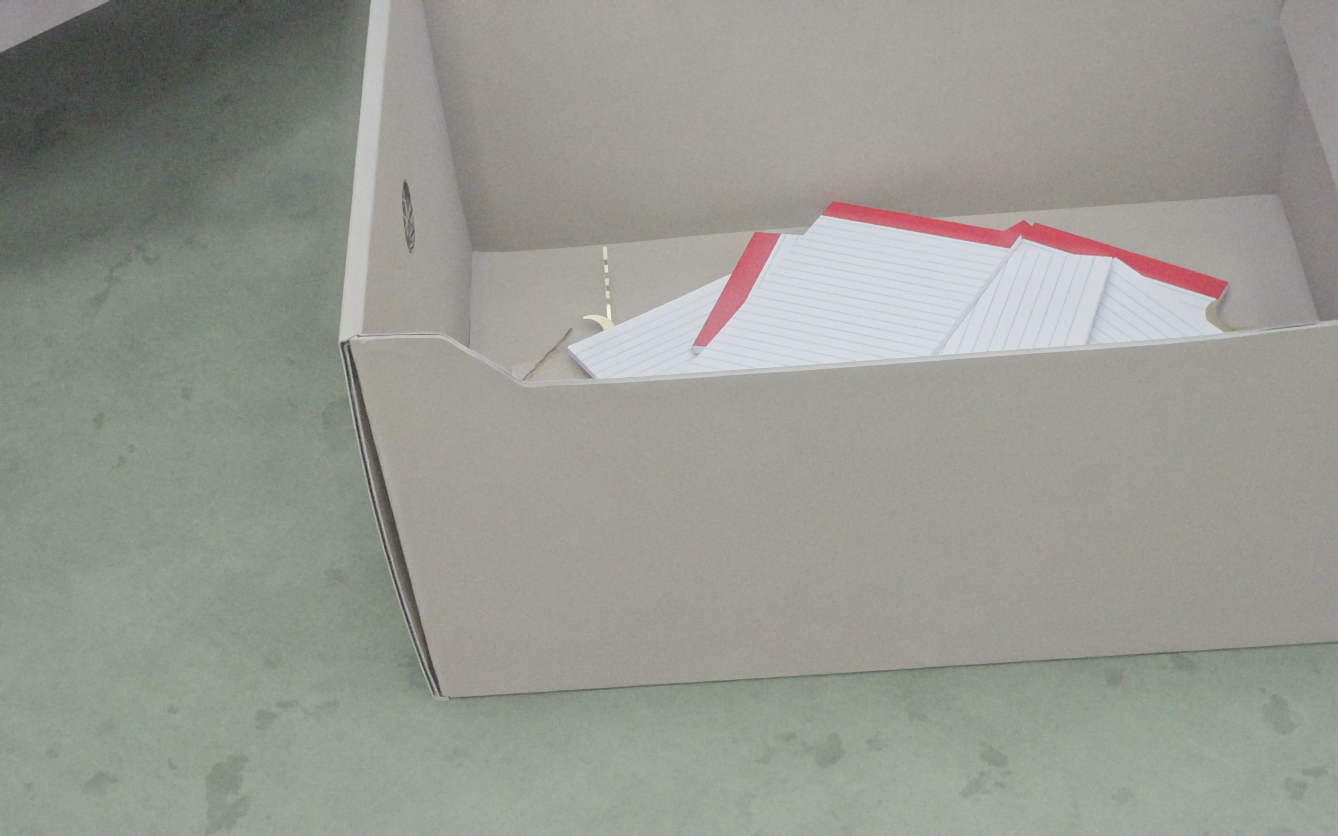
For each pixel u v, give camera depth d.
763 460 0.936
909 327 1.146
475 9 1.146
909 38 1.170
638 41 1.165
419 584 1.000
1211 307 1.182
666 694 1.060
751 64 1.180
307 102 1.375
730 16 1.157
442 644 1.033
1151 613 1.029
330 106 1.371
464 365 0.892
